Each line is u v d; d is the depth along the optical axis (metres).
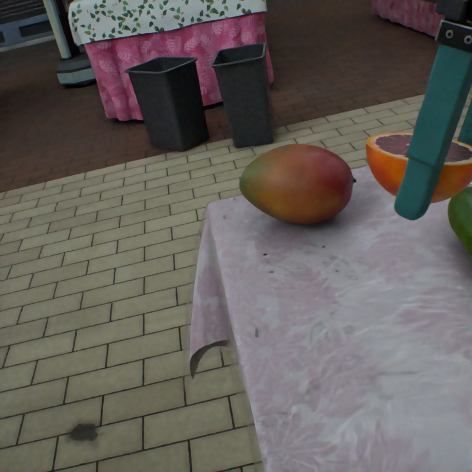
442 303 0.545
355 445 0.424
